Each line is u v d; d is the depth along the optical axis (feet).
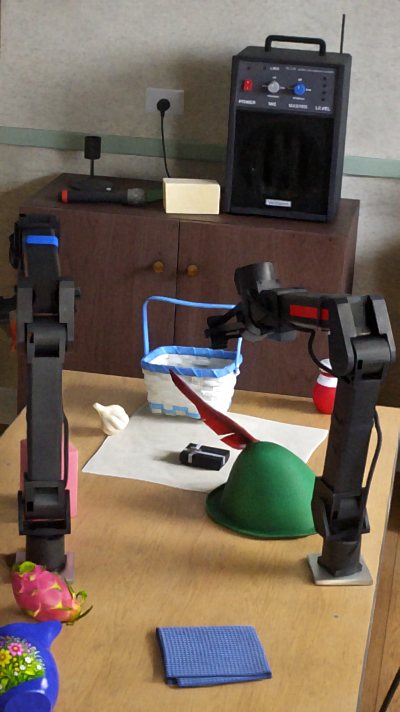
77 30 13.644
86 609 6.929
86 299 12.875
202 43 13.452
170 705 6.174
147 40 13.545
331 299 6.927
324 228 12.440
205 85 13.580
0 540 7.571
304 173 12.496
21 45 13.801
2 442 8.810
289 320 7.447
